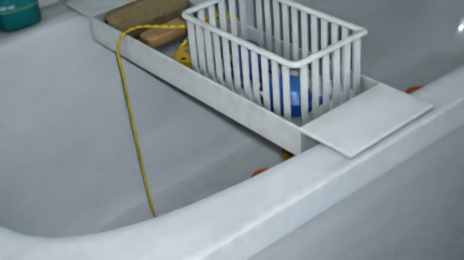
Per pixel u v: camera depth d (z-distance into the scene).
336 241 0.954
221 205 0.849
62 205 1.412
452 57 1.939
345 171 0.892
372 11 1.839
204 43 1.152
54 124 1.368
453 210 1.129
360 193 0.950
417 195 1.044
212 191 1.565
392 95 1.013
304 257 0.921
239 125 1.662
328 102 1.012
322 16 1.060
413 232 1.074
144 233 0.817
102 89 1.420
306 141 0.977
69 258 0.792
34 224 1.365
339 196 0.901
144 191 1.532
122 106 1.461
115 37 1.263
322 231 0.926
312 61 0.957
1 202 1.302
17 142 1.317
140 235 0.815
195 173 1.597
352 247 0.984
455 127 1.018
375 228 1.004
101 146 1.452
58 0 1.380
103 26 1.282
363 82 1.068
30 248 0.809
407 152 0.963
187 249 0.791
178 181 1.575
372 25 1.852
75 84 1.375
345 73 1.013
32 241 0.820
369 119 0.966
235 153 1.653
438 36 1.950
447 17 1.943
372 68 1.879
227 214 0.835
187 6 1.330
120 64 1.257
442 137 1.030
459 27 1.945
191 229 0.818
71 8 1.355
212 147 1.625
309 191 0.862
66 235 1.416
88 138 1.427
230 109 1.070
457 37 1.947
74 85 1.375
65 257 0.793
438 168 1.054
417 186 1.035
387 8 1.866
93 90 1.407
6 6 1.264
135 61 1.241
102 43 1.311
